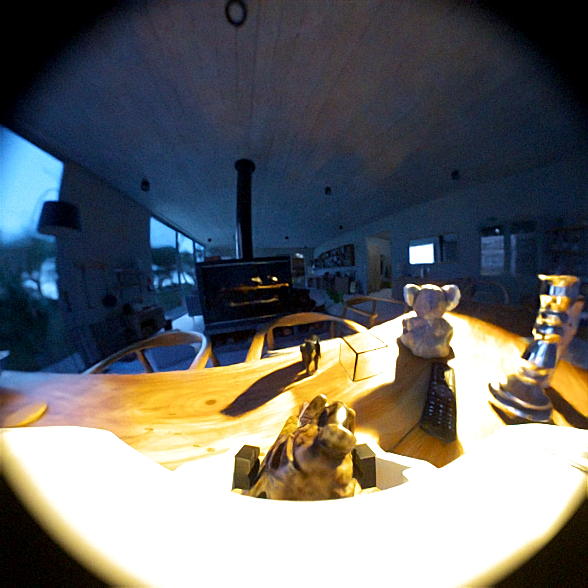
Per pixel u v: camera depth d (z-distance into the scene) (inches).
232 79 15.74
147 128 19.65
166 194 62.17
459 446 2.53
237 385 9.05
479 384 4.90
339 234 228.75
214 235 171.95
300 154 55.92
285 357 13.22
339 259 234.02
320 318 33.77
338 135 42.74
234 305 59.66
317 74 17.00
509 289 38.35
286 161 60.94
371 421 5.54
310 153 55.37
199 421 5.41
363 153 52.57
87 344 23.03
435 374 6.74
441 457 2.52
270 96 23.89
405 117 26.74
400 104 22.17
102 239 35.14
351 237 207.92
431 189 70.86
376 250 215.25
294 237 239.38
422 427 3.86
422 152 41.78
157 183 49.58
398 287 125.41
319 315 33.83
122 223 47.21
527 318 8.61
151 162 34.79
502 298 42.54
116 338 39.80
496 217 42.55
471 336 10.44
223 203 96.64
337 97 24.60
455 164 40.47
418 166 52.64
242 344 63.50
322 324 81.47
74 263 21.58
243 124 33.76
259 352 18.21
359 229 187.27
